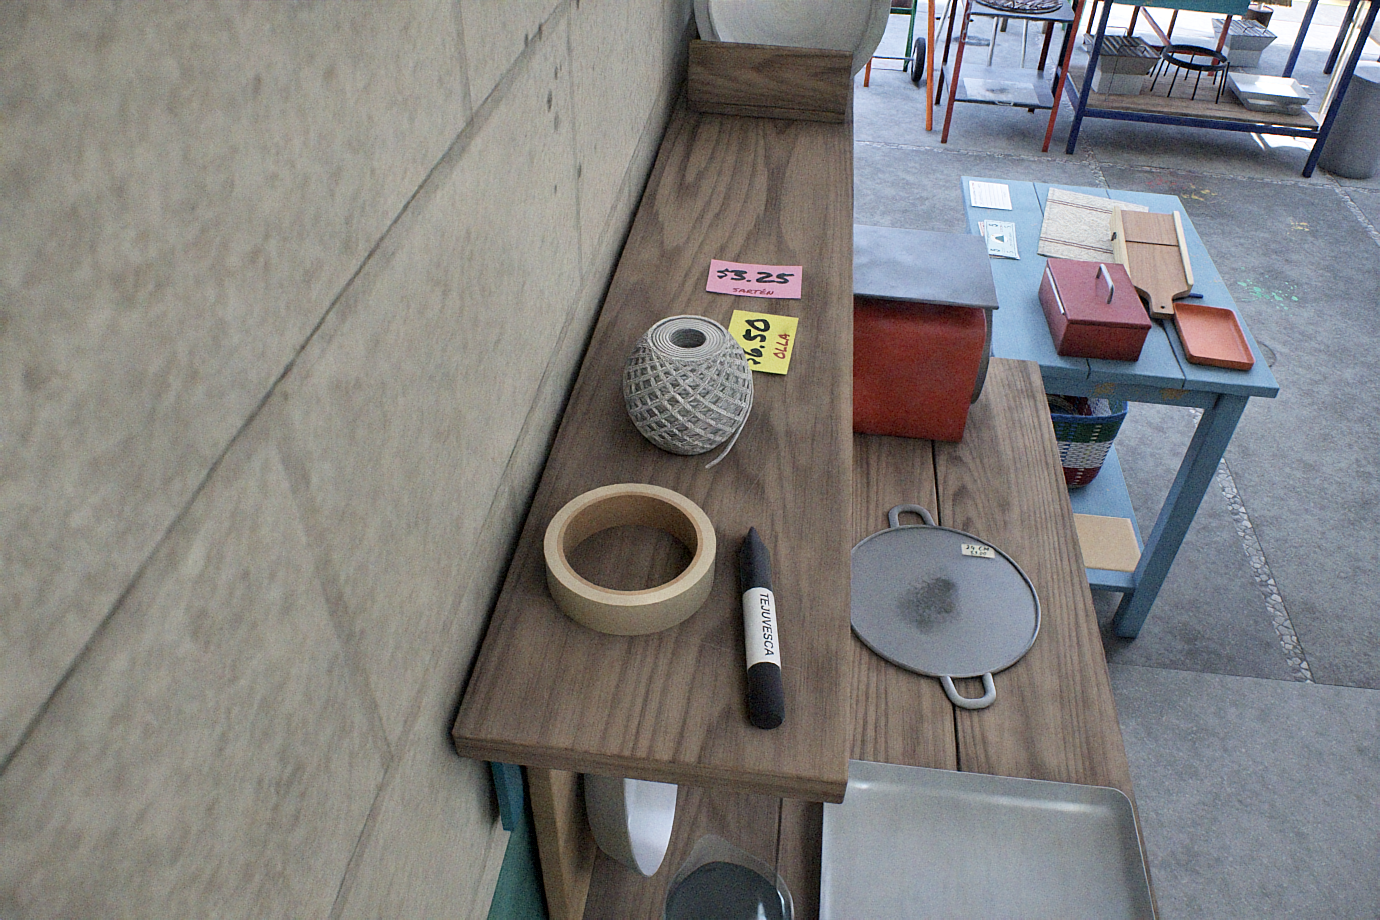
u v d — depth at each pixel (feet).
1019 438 4.757
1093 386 6.256
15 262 0.628
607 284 2.752
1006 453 4.670
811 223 2.975
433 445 1.473
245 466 0.945
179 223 0.801
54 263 0.663
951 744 3.473
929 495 4.438
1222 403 6.159
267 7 0.894
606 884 3.061
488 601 1.860
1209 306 6.477
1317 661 7.446
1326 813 6.477
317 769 1.171
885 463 4.593
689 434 2.078
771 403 2.311
